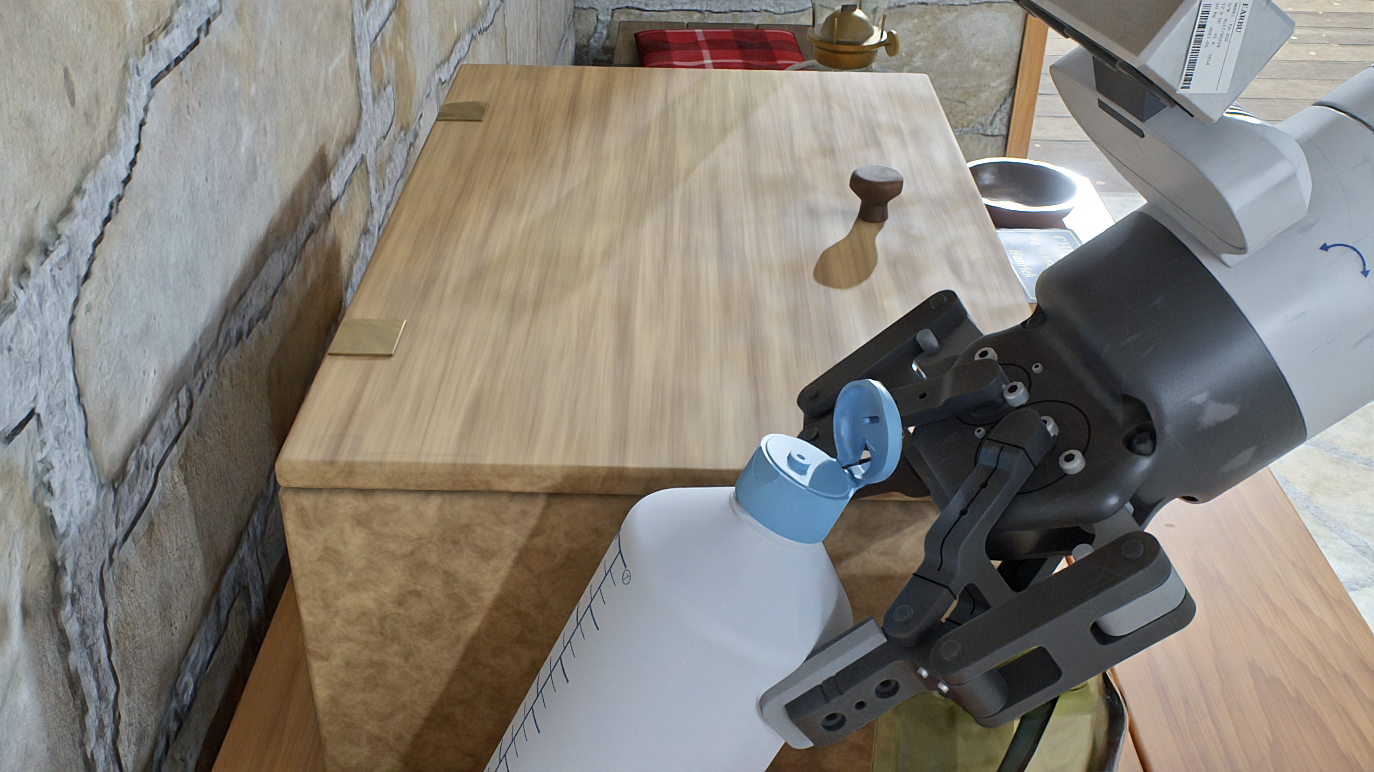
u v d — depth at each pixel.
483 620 0.471
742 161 0.658
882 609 0.467
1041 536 0.343
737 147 0.674
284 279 0.729
